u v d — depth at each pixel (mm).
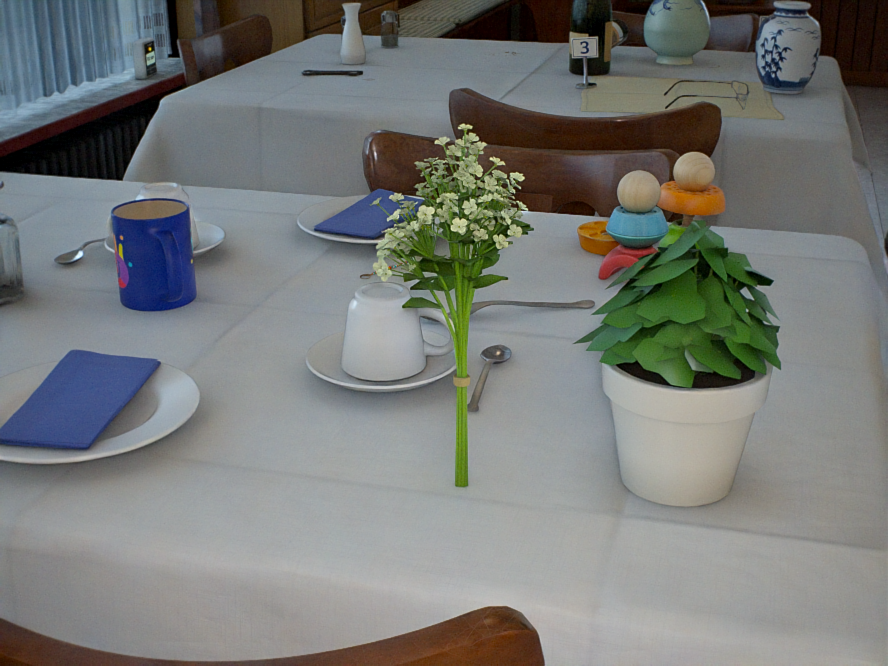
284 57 2739
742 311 835
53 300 1290
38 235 1505
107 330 1211
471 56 2743
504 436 995
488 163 1723
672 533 854
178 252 1214
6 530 872
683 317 821
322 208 1543
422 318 1238
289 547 838
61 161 2992
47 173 2958
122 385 1028
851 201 1994
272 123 2259
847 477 928
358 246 1458
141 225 1221
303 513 881
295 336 1195
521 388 1081
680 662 755
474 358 1143
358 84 2428
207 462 954
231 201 1642
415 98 2294
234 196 1665
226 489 913
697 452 858
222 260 1411
